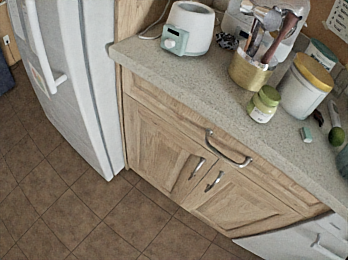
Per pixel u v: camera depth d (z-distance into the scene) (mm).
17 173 1028
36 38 316
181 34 414
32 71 750
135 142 836
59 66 466
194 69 458
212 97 410
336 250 410
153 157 821
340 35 495
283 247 634
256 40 400
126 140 888
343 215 299
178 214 1103
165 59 465
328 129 429
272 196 496
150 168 930
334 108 460
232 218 754
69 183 1092
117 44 480
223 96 418
